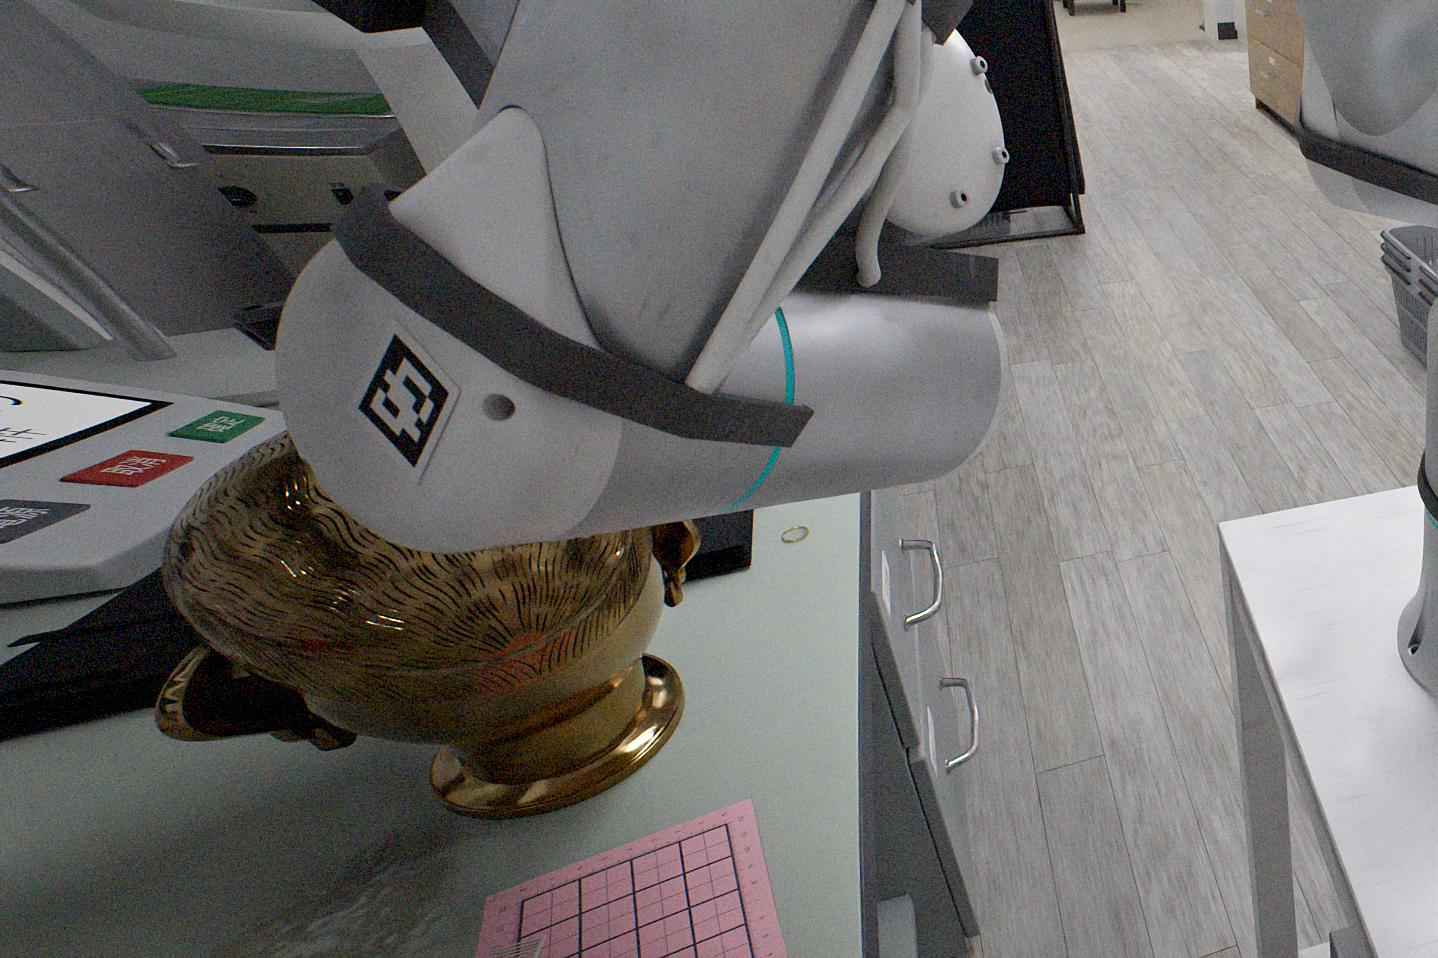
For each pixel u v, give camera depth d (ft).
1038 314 10.569
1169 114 17.240
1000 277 11.385
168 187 6.032
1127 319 10.467
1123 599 6.802
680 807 2.016
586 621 1.847
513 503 0.934
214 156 6.618
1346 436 8.530
